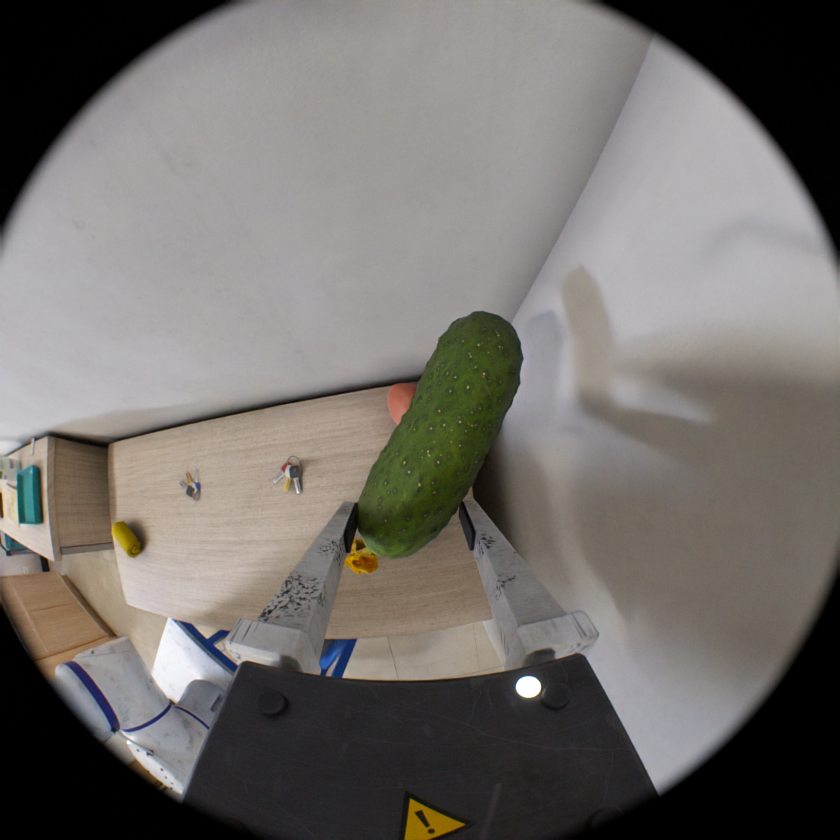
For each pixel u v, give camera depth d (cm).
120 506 36.6
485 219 15.2
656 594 11.0
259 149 8.0
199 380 28.7
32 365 11.3
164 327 17.7
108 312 12.9
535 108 7.4
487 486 53.6
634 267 10.9
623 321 13.1
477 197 13.4
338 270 18.0
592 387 17.5
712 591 6.9
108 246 8.4
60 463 27.6
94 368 18.0
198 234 11.3
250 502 37.4
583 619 5.7
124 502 36.8
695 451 9.2
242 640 5.0
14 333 6.8
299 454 39.0
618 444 15.4
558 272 18.4
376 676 96.6
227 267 14.7
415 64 5.5
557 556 25.4
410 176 11.6
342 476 38.3
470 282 21.9
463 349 12.5
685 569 9.1
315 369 33.6
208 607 33.1
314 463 38.7
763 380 5.1
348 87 6.2
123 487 37.5
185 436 39.8
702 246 6.4
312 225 13.6
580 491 20.7
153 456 39.0
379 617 33.7
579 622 5.6
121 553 34.3
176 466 38.6
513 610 6.8
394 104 7.4
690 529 9.2
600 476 17.7
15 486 21.5
